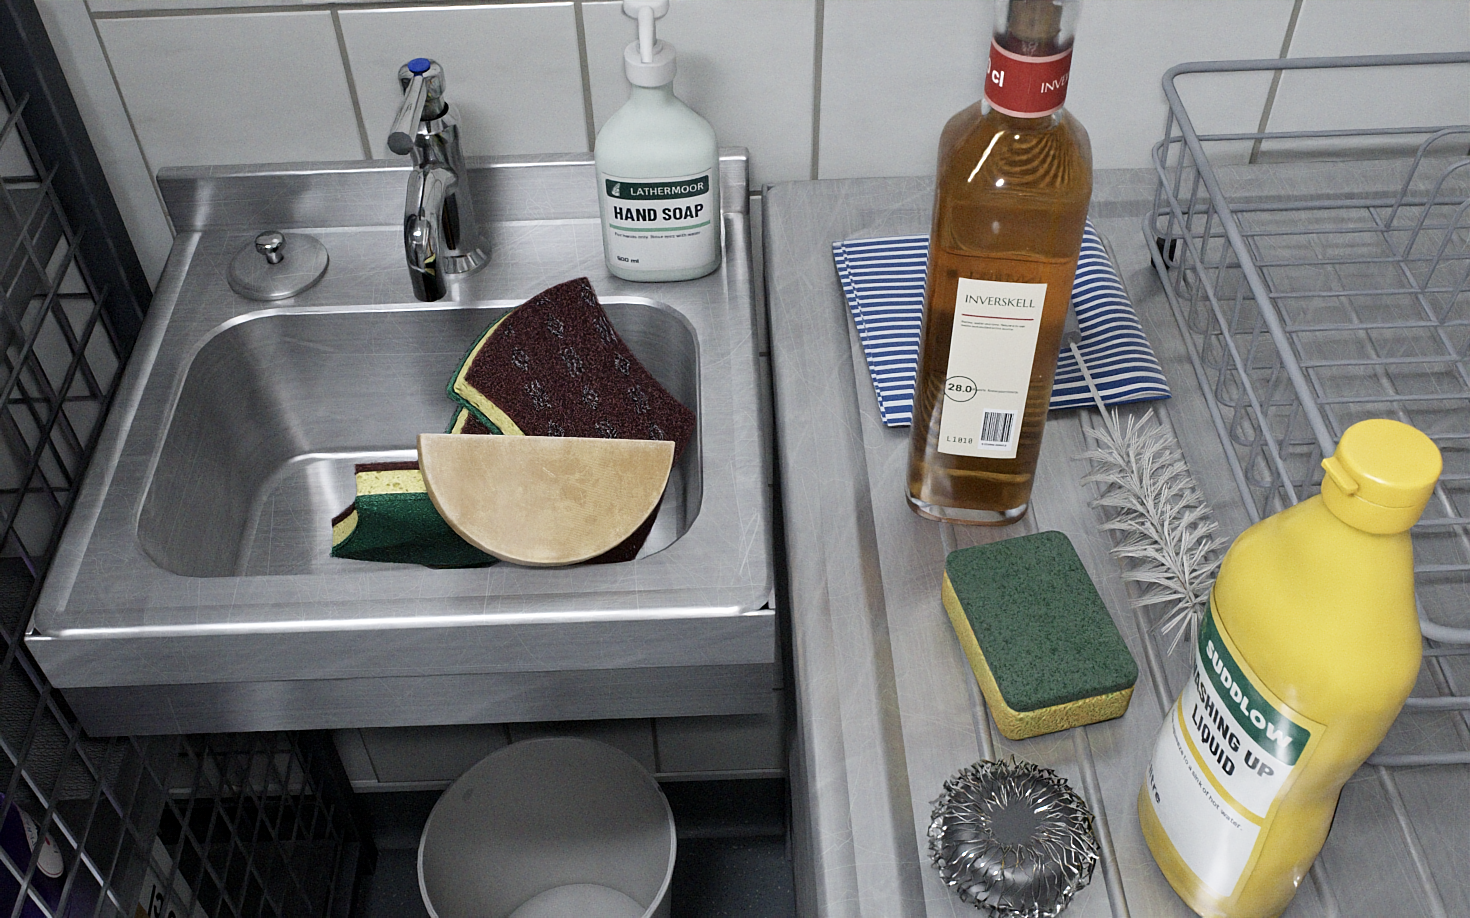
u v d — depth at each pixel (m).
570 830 1.515
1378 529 0.451
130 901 1.004
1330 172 0.966
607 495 0.772
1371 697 0.478
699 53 0.921
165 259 1.037
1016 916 0.608
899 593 0.737
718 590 0.766
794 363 0.847
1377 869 0.625
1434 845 0.633
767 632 0.769
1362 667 0.473
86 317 1.074
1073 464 0.796
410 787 1.559
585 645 0.773
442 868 1.384
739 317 0.918
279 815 1.315
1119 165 0.992
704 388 0.876
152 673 0.781
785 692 1.024
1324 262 0.873
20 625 0.844
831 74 0.935
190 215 0.984
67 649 0.763
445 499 0.752
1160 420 0.816
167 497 0.855
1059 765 0.665
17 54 0.858
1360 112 0.967
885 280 0.899
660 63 0.839
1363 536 0.459
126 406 0.874
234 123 0.948
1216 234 0.894
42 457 1.181
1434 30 0.923
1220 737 0.545
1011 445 0.714
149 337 0.918
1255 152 0.989
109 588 0.778
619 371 0.847
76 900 0.988
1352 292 0.853
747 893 1.578
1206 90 0.951
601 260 0.964
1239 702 0.520
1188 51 0.929
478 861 1.464
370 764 1.534
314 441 1.007
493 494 0.758
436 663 0.781
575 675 0.797
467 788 1.395
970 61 0.930
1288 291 0.894
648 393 0.857
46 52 0.876
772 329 0.876
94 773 0.942
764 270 0.976
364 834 1.564
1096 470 0.790
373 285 0.951
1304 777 0.517
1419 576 0.736
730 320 0.918
